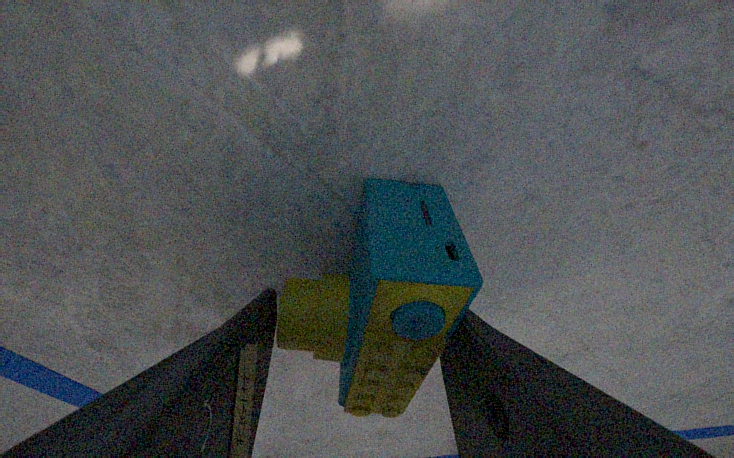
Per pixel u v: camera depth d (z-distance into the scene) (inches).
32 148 3.51
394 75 3.06
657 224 4.38
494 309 5.70
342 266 4.88
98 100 3.18
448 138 3.50
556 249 4.69
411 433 10.32
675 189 3.99
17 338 6.14
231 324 2.98
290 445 11.02
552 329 6.17
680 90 3.19
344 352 3.78
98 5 2.66
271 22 2.76
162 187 3.88
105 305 5.47
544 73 3.06
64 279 5.00
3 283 5.04
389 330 2.92
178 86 3.10
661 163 3.74
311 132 3.43
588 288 5.32
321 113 3.29
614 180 3.89
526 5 2.70
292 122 3.35
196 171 3.73
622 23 2.80
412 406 8.75
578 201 4.10
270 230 4.37
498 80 3.10
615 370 7.41
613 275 5.10
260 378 3.40
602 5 2.71
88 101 3.18
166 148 3.53
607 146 3.59
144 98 3.17
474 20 2.77
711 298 5.56
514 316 5.85
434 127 3.41
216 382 2.43
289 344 3.87
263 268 4.89
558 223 4.35
